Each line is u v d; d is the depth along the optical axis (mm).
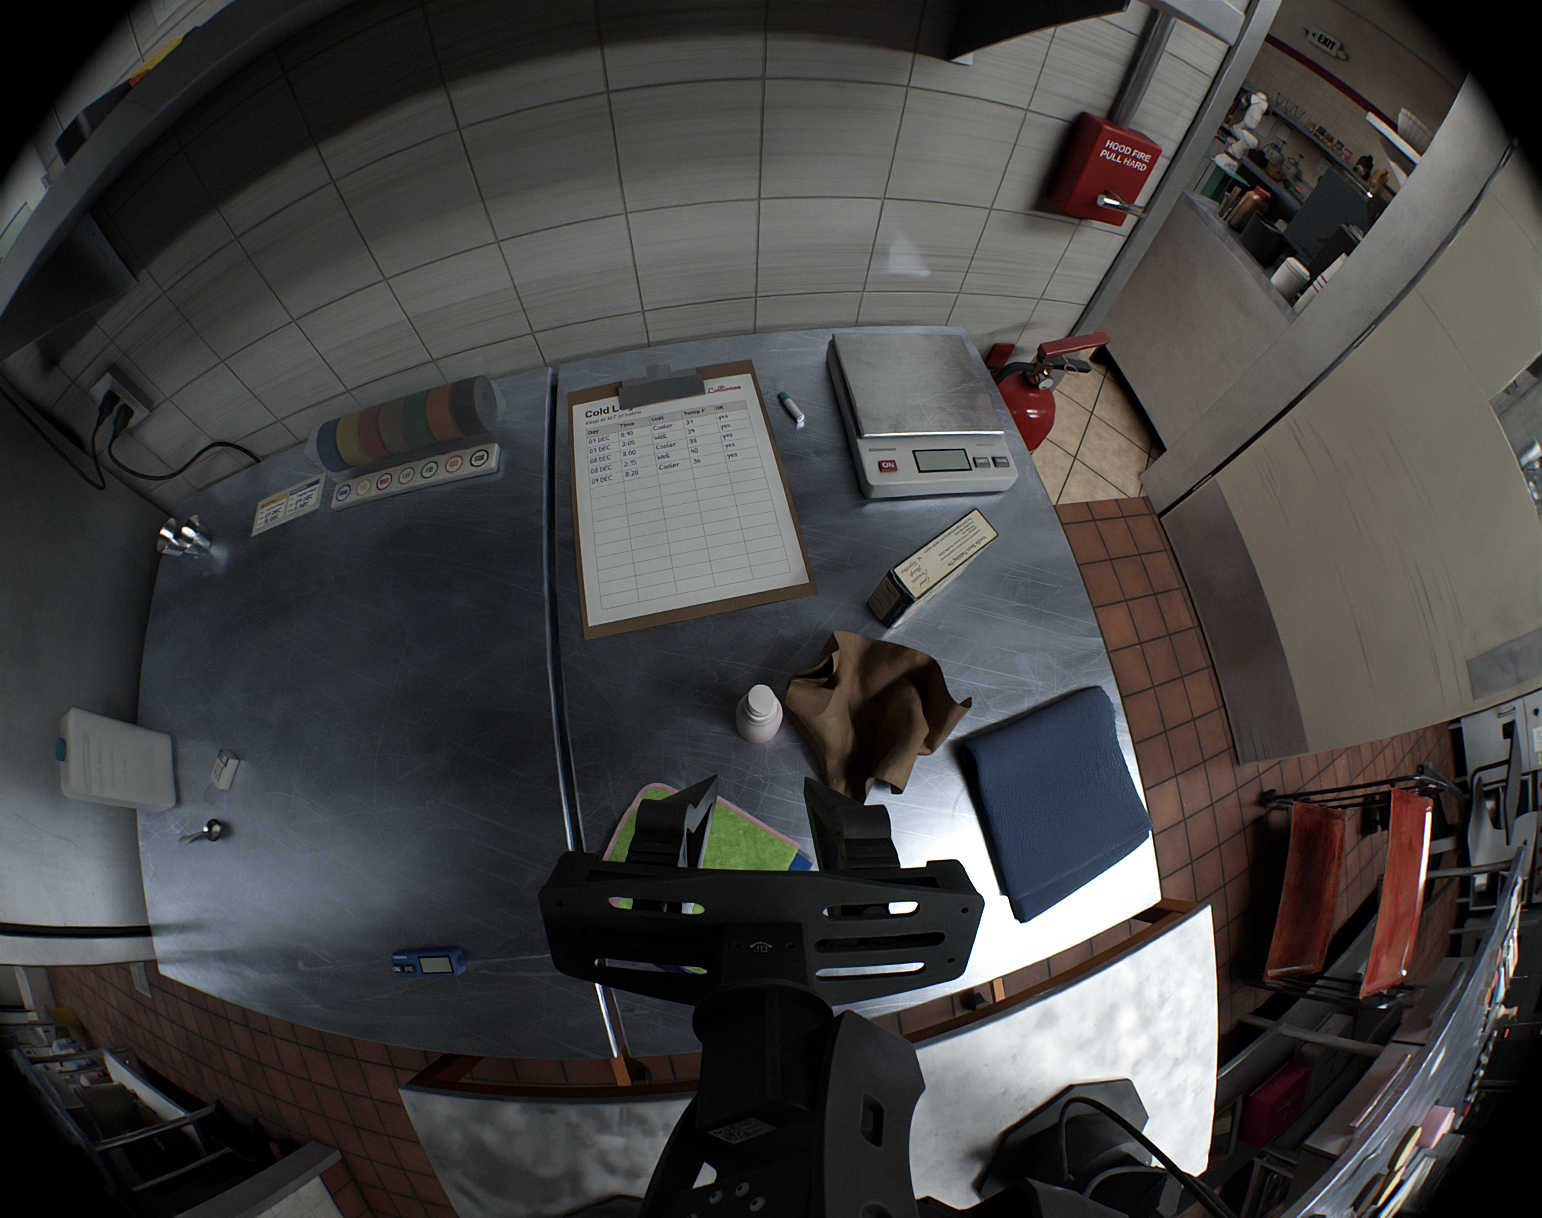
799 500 539
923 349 571
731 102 363
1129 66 283
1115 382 1872
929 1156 324
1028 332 749
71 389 234
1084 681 490
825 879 148
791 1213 51
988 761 433
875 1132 75
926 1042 378
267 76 140
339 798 410
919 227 545
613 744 451
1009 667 491
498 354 611
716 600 496
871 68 336
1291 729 1112
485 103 294
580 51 275
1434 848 969
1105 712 454
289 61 141
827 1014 118
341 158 275
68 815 227
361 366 538
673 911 176
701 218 497
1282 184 1858
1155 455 1751
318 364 500
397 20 169
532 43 251
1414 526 630
